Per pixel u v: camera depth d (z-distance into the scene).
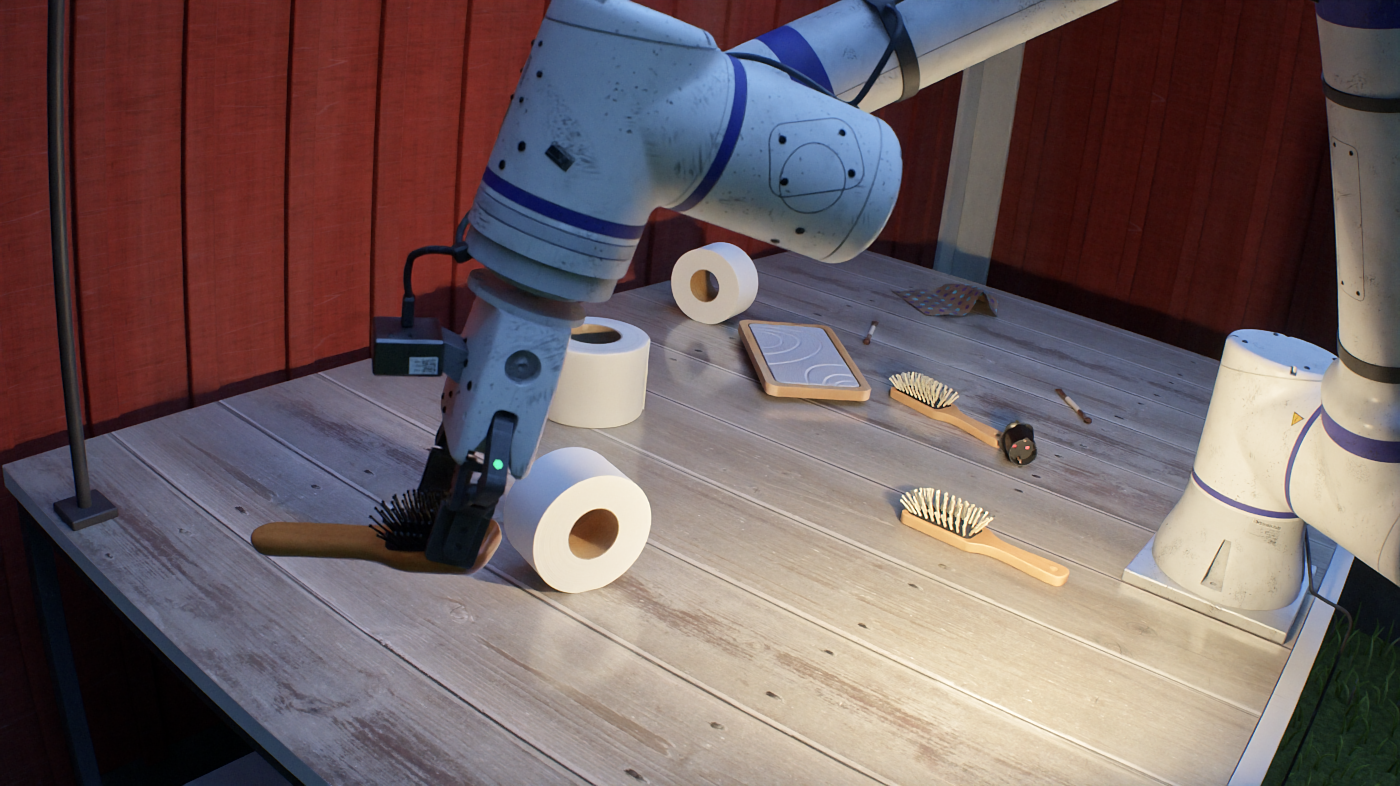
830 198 0.681
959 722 1.032
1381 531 1.013
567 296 0.658
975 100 3.146
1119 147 2.947
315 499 1.291
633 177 0.639
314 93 1.547
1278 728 1.048
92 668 1.545
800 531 1.350
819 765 0.960
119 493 1.241
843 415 1.693
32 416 1.362
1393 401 0.968
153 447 1.358
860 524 1.381
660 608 1.167
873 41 0.799
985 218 3.242
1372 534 1.026
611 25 0.601
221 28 1.405
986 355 2.024
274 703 0.946
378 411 1.535
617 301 2.079
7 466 1.259
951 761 0.977
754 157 0.654
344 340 1.759
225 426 1.438
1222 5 2.655
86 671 1.537
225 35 1.414
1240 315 2.831
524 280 0.648
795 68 0.791
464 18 1.727
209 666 0.978
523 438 0.681
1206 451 1.261
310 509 1.268
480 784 0.891
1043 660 1.139
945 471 1.547
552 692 1.018
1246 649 1.181
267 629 1.045
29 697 1.463
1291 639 1.206
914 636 1.163
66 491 1.226
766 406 1.694
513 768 0.915
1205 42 2.714
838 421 1.670
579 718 0.987
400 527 0.736
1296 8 2.519
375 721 0.946
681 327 1.982
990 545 1.334
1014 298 2.401
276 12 1.463
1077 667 1.131
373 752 0.908
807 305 2.178
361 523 1.254
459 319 1.921
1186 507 1.294
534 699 1.005
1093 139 2.975
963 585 1.268
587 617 1.137
